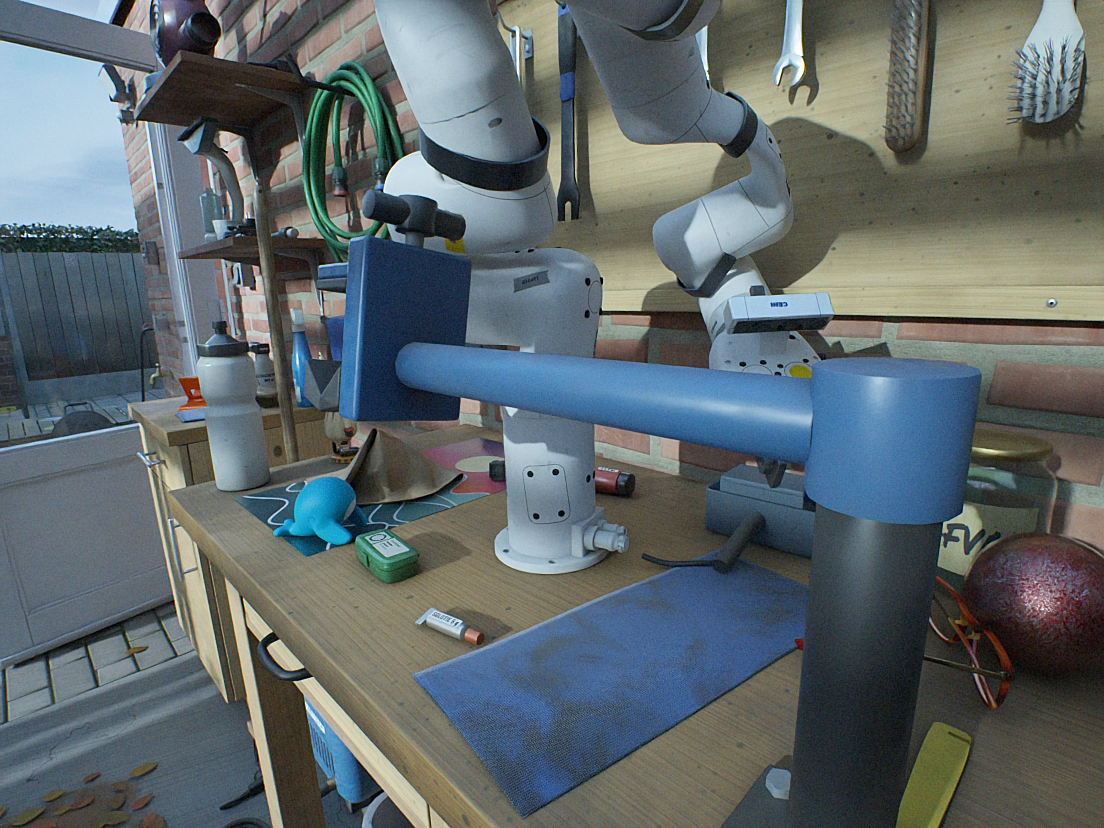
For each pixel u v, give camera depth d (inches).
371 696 15.74
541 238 19.27
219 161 64.92
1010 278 20.41
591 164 33.01
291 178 64.18
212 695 67.02
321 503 24.79
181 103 59.72
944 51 20.53
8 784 54.19
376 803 39.42
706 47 25.58
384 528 26.91
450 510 29.00
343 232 51.44
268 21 61.85
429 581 21.97
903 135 20.35
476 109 15.93
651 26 14.57
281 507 29.86
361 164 52.75
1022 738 13.46
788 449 8.38
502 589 21.26
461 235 17.21
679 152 28.92
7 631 71.13
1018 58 19.09
